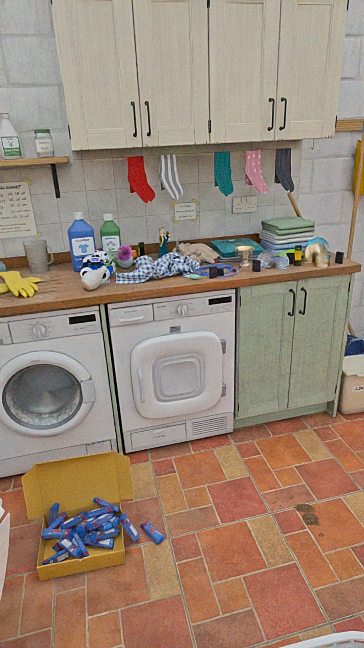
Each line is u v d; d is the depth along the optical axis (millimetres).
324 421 2281
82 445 2014
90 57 1618
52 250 2164
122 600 1431
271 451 2081
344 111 2254
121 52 1631
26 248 2130
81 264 1998
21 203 2038
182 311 1819
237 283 1816
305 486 1862
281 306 1952
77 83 1637
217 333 1944
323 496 1806
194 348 1895
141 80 1685
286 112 1871
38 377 2248
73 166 2032
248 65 1763
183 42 1673
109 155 2051
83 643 1313
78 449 2018
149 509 1783
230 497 1824
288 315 1974
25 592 1473
